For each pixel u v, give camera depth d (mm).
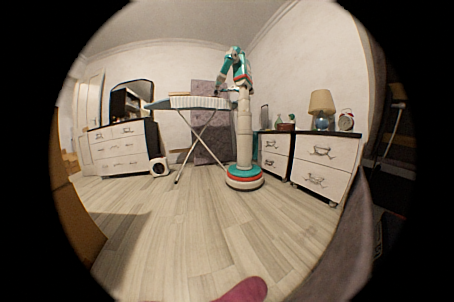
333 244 140
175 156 1445
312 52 445
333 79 406
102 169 590
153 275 115
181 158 1496
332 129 551
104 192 423
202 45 1074
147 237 255
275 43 762
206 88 1308
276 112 1158
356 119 341
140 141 824
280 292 97
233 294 99
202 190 723
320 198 493
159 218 388
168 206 499
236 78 604
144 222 330
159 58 876
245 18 569
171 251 232
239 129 729
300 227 329
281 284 122
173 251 234
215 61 1295
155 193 616
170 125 1303
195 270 181
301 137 557
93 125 534
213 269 193
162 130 1263
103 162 592
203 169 1220
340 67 302
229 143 1522
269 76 1100
